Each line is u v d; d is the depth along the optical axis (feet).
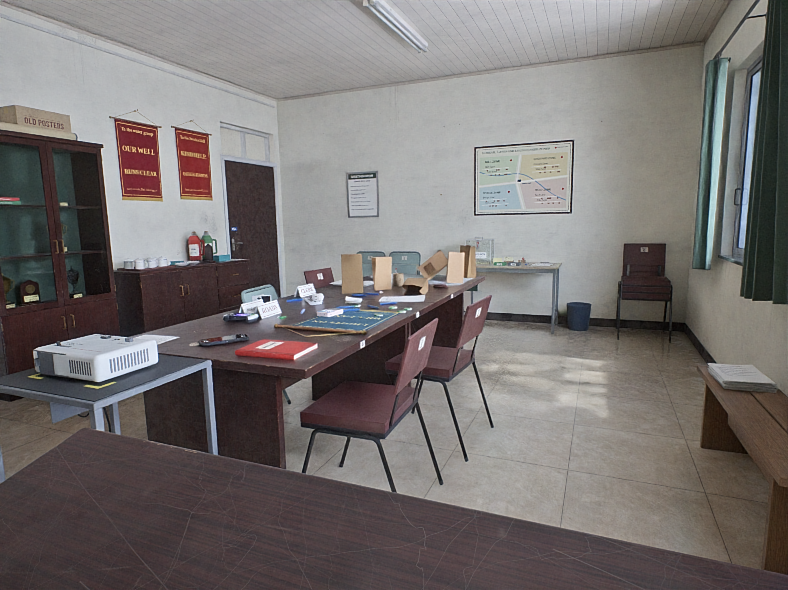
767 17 7.995
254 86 20.680
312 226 23.054
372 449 9.087
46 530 0.778
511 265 18.124
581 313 17.958
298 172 22.927
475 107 19.420
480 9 13.486
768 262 8.148
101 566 0.701
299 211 23.209
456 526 0.697
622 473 8.071
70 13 13.233
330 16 13.755
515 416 10.467
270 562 0.676
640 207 17.703
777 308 8.683
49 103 13.533
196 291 16.691
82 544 0.743
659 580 0.590
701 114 16.328
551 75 18.204
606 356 14.797
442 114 19.960
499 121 19.147
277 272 23.443
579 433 9.588
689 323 16.873
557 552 0.640
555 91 18.229
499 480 7.929
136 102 16.038
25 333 11.989
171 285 15.703
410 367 6.566
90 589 0.668
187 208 18.187
